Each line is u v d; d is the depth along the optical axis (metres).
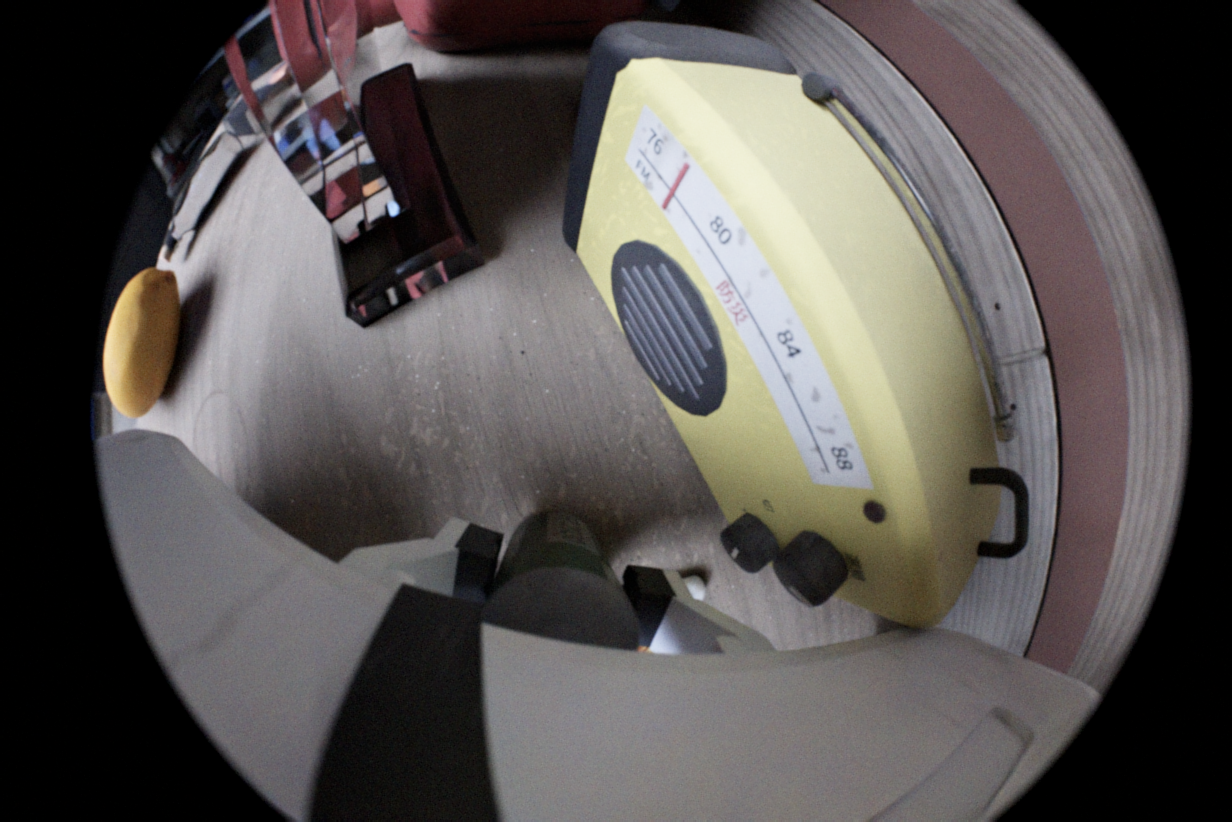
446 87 0.123
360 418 0.101
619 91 0.052
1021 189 0.075
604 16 0.121
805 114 0.054
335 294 0.102
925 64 0.081
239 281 0.082
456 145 0.122
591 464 0.123
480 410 0.115
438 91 0.122
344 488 0.096
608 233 0.094
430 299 0.114
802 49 0.154
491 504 0.112
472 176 0.123
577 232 0.113
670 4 0.117
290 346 0.093
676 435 0.133
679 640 0.069
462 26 0.095
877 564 0.058
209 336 0.073
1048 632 0.069
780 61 0.055
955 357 0.056
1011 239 0.099
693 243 0.064
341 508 0.094
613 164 0.071
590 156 0.076
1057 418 0.095
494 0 0.083
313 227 0.098
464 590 0.064
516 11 0.098
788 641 0.136
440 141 0.120
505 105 0.132
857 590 0.068
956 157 0.107
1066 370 0.082
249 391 0.083
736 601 0.131
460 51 0.128
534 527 0.096
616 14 0.122
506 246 0.124
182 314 0.060
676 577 0.085
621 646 0.060
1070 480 0.082
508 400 0.118
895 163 0.051
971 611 0.155
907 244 0.056
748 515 0.104
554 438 0.121
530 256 0.126
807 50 0.151
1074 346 0.074
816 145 0.052
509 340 0.121
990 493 0.058
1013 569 0.122
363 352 0.104
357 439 0.100
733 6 0.171
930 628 0.053
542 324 0.125
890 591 0.056
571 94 0.143
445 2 0.070
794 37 0.151
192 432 0.064
